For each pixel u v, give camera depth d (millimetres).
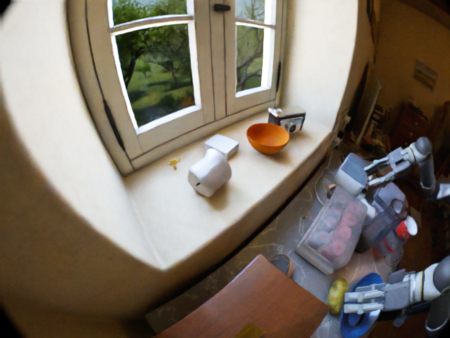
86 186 114
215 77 403
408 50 731
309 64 478
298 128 495
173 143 431
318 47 411
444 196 179
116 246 118
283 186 387
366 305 142
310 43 424
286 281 208
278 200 434
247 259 372
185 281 308
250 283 211
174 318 244
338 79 422
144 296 214
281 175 376
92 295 111
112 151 311
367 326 139
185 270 263
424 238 783
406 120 1086
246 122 569
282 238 411
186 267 257
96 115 244
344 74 394
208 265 343
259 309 176
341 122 587
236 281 214
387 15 668
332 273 310
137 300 205
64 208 65
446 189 173
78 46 140
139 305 226
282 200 477
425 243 727
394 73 1129
